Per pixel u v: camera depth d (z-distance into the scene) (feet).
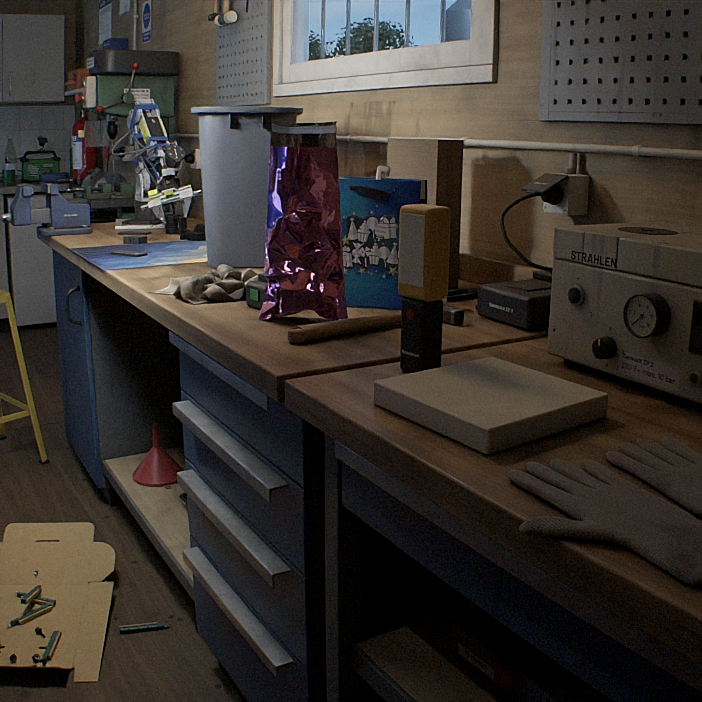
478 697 3.367
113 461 8.109
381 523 3.239
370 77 6.830
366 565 4.130
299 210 4.338
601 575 2.000
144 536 7.753
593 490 2.338
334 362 3.770
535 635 2.490
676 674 1.867
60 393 11.950
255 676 4.758
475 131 5.813
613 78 4.610
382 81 6.683
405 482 2.748
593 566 2.022
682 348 3.158
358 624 3.750
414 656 3.667
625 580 1.930
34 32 15.208
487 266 5.707
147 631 6.180
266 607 4.435
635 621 1.909
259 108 5.914
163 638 6.104
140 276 5.869
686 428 2.966
